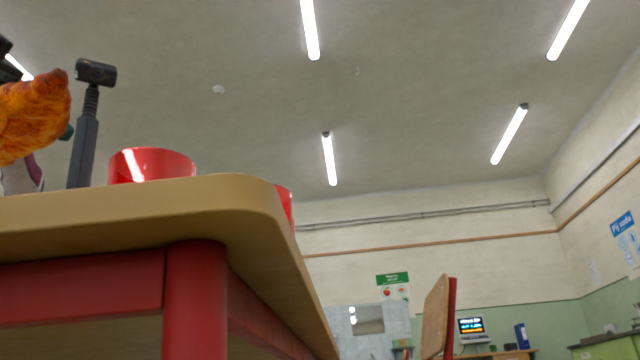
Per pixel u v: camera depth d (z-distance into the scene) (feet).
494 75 14.190
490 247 20.131
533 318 18.767
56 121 1.323
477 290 19.436
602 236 16.635
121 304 0.973
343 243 20.854
